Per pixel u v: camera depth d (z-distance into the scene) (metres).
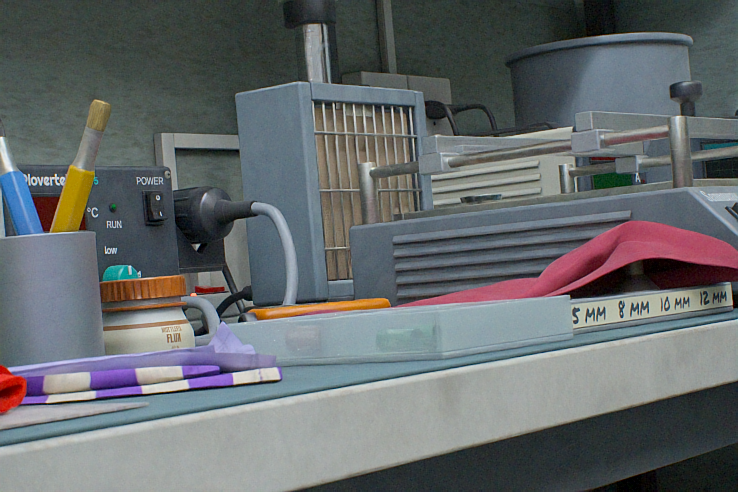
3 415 0.492
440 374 0.571
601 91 1.657
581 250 0.825
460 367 0.591
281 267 1.165
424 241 1.015
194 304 1.048
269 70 1.611
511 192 1.422
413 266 1.019
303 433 0.507
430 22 1.851
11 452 0.413
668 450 0.782
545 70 1.685
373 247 1.043
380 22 1.765
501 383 0.602
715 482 2.031
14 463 0.413
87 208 1.021
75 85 1.398
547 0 2.072
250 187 1.180
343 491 0.576
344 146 1.198
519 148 0.976
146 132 1.464
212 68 1.543
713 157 1.172
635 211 0.916
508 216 0.973
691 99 1.039
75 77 1.399
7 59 1.339
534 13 2.044
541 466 0.686
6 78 1.336
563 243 0.948
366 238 1.046
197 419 0.469
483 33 1.942
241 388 0.547
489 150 0.994
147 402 0.494
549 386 0.630
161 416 0.465
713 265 0.805
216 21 1.553
